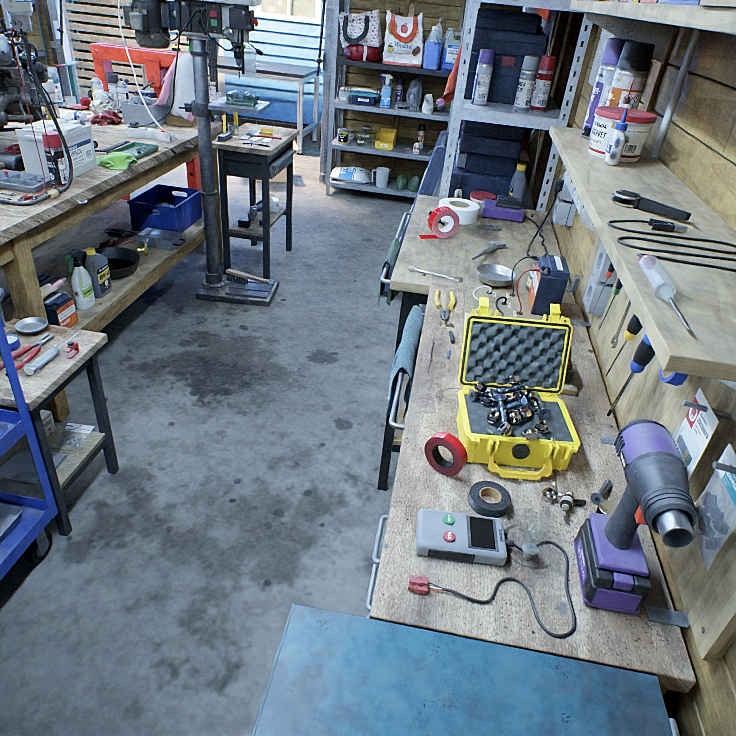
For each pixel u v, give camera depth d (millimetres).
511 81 2438
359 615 1784
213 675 1593
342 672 712
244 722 1501
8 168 2334
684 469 725
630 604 810
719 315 595
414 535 910
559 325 1119
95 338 1881
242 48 2709
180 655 1631
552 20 3194
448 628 782
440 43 4497
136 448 2306
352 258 4083
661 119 1270
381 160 5442
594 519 866
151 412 2498
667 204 927
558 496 1008
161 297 3361
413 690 701
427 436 1115
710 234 817
